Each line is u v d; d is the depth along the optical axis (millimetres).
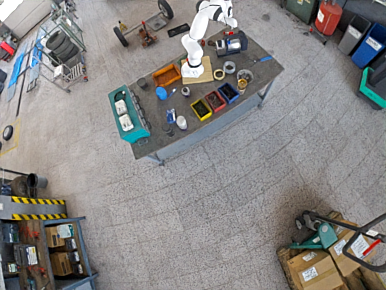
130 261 1305
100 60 3736
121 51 3525
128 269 1235
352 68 735
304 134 1048
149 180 1872
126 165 2146
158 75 1678
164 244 1296
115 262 1359
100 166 2333
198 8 1043
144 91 1673
